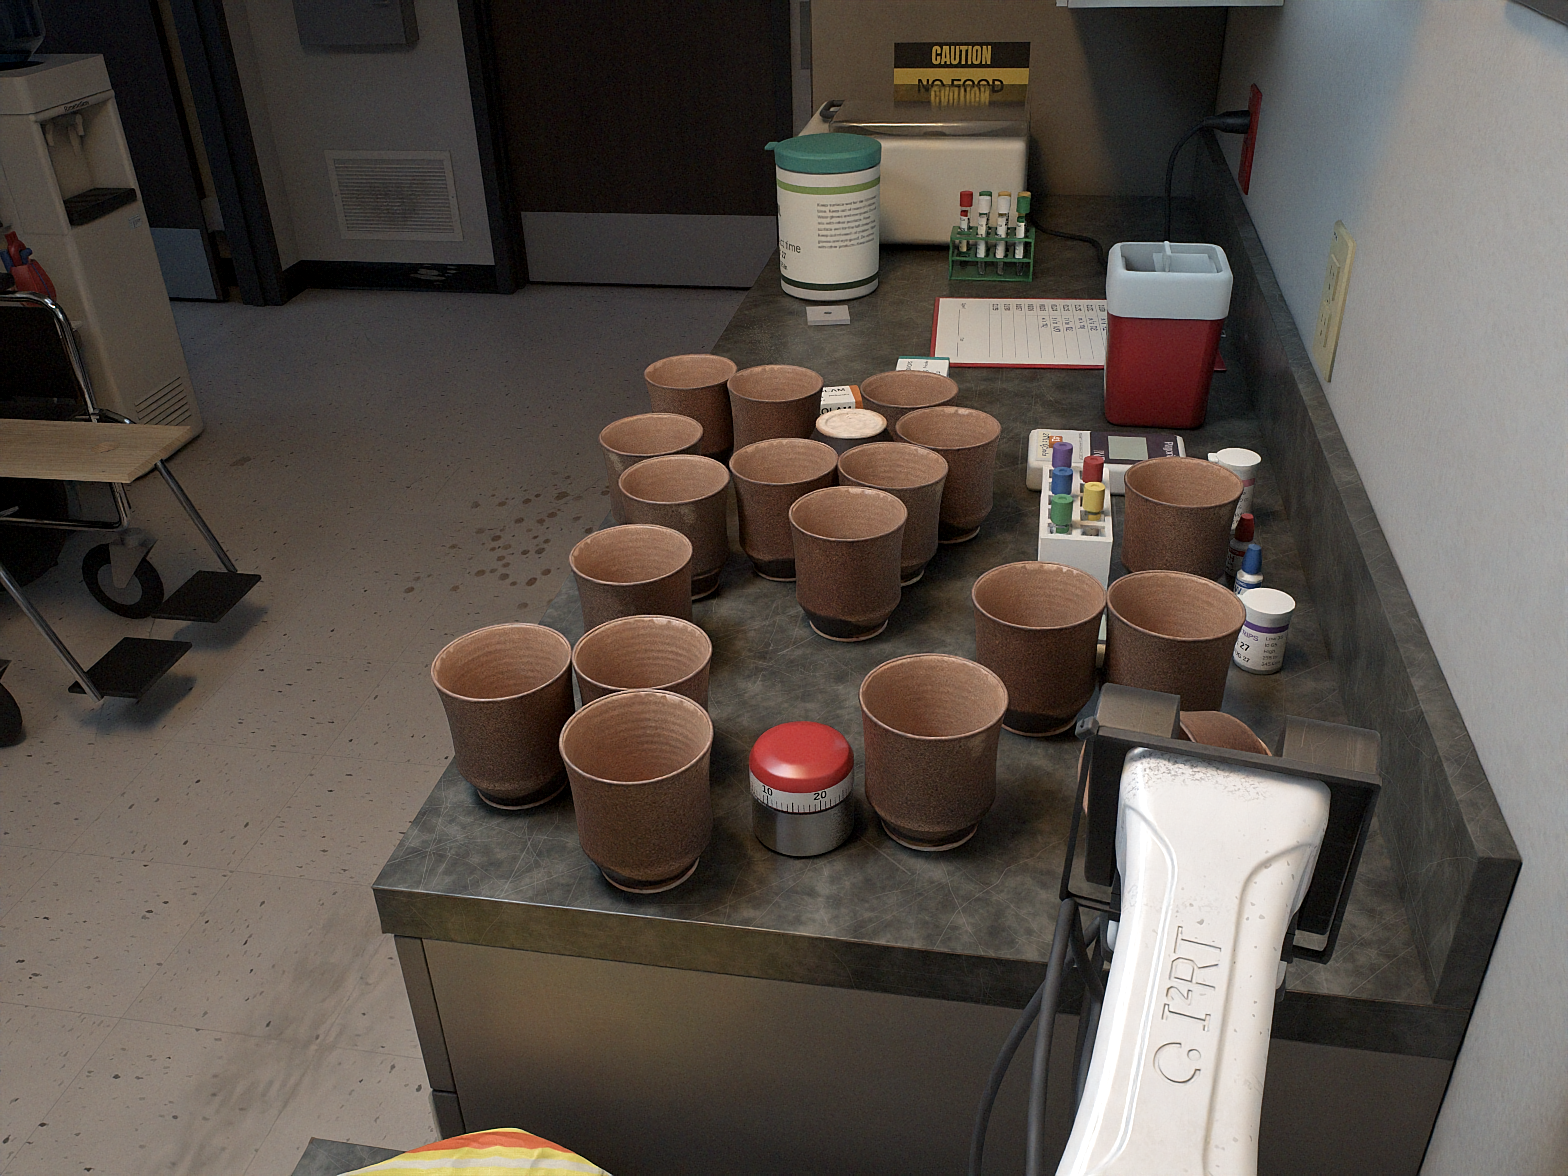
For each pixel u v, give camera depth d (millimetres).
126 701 2569
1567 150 633
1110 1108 371
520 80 4361
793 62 4092
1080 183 2051
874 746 763
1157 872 417
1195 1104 366
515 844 810
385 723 2479
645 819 726
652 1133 852
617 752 790
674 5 4156
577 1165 790
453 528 3144
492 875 787
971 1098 781
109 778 2363
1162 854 421
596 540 952
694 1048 803
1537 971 604
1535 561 638
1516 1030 623
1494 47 747
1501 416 697
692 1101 829
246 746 2432
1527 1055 608
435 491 3318
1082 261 1769
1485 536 709
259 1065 1809
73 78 3070
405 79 4338
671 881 769
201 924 2044
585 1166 791
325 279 4753
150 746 2441
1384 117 980
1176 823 426
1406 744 755
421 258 4647
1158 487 1036
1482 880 637
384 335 4321
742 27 4152
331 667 2648
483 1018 825
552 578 2925
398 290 4716
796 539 961
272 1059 1817
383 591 2900
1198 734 726
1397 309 910
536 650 851
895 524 984
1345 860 458
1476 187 762
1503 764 661
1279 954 399
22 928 2049
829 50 2020
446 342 4245
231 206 4444
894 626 1008
